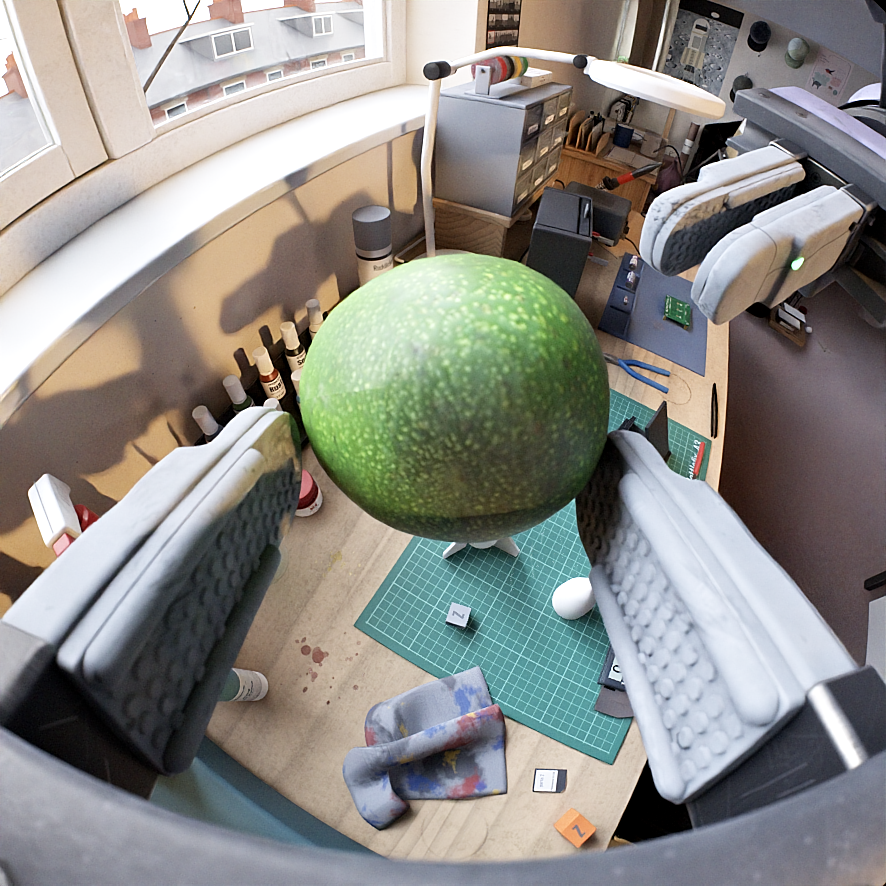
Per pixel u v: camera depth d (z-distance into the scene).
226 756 0.295
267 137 0.491
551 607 0.407
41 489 0.237
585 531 0.093
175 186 0.403
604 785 0.308
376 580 0.422
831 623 1.044
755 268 0.082
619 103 1.937
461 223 0.698
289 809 0.266
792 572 1.162
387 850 0.275
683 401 0.570
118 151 0.341
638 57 1.412
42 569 0.332
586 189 0.781
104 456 0.379
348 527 0.453
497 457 0.063
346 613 0.402
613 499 0.078
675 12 1.716
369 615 0.399
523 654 0.381
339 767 0.318
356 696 0.357
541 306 0.063
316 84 0.539
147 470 0.448
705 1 1.648
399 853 0.274
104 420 0.363
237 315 0.486
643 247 0.108
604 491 0.082
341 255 0.620
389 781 0.300
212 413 0.521
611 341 0.632
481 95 0.496
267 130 0.515
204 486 0.057
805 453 1.449
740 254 0.081
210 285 0.423
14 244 0.284
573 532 0.453
